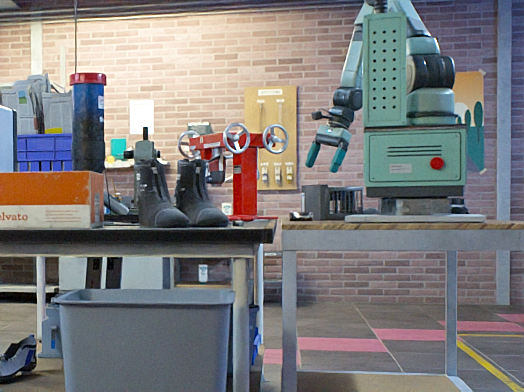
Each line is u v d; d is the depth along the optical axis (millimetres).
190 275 7951
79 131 2949
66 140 3914
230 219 3203
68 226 2440
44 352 3894
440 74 2373
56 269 8219
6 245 2498
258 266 4228
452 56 7413
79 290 2345
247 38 7779
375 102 2377
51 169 3943
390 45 2359
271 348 5225
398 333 5791
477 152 7392
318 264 7704
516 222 2290
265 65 7752
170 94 7940
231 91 7821
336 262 7670
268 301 7802
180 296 2322
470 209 7422
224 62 7827
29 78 4182
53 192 2443
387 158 2369
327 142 2721
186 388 2042
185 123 7918
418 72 2368
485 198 7392
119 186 8066
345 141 2677
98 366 2076
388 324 6233
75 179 2433
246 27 7775
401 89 2350
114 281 3711
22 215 2458
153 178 2542
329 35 7626
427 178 2335
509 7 7285
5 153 3172
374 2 2623
